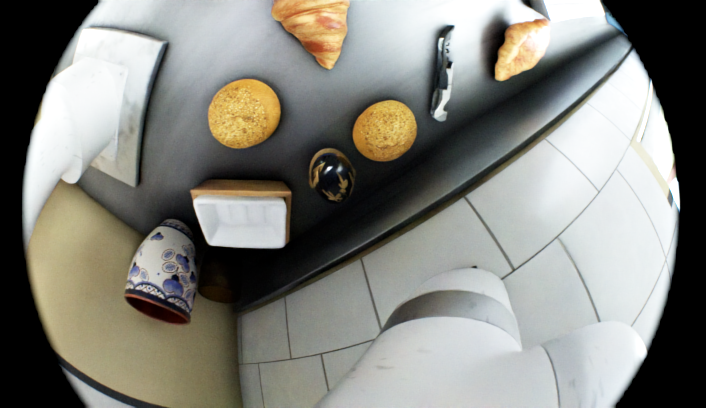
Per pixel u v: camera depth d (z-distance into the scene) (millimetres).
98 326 92
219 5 90
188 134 176
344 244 272
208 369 234
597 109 112
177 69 121
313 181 225
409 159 274
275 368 244
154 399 106
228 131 160
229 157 214
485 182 210
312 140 227
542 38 102
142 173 181
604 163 102
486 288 93
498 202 190
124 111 109
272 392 222
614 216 82
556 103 159
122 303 160
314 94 188
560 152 154
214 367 247
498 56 160
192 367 211
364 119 201
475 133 231
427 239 224
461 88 204
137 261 157
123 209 202
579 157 132
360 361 64
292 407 192
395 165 278
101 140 90
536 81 192
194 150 192
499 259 164
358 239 263
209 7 87
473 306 67
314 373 210
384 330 81
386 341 67
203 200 192
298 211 302
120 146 132
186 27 92
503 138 201
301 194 280
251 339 305
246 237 262
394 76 187
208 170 217
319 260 284
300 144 227
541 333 103
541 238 143
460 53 169
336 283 266
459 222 209
